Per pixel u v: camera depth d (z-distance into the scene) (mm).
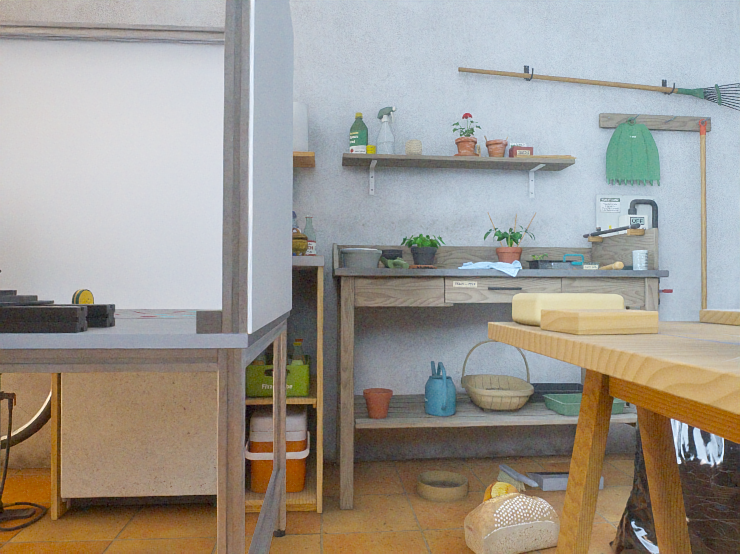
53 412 1858
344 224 2547
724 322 642
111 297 1760
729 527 1343
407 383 2562
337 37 2556
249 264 856
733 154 2722
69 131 1757
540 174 2634
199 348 849
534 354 2618
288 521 1864
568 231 2643
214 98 1794
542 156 2483
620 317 501
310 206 2534
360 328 2547
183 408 1891
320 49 2548
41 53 1753
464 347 2587
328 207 2541
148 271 1771
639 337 473
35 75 1750
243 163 857
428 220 2581
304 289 2524
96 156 1762
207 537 1743
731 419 443
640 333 506
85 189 1758
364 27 2566
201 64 1792
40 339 829
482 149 2608
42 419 2073
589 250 2610
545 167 2551
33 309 841
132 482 1873
